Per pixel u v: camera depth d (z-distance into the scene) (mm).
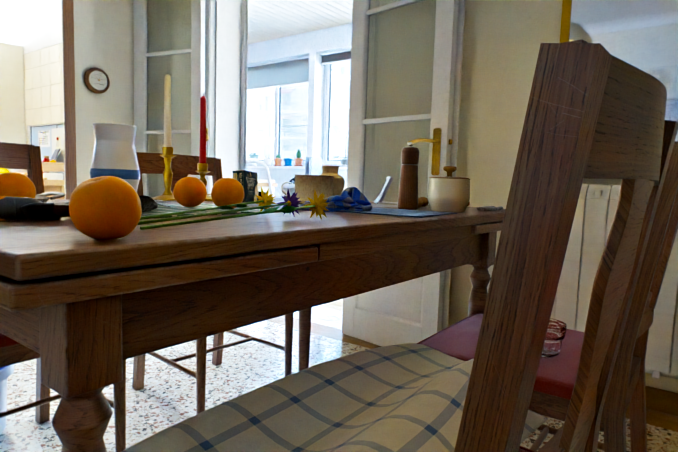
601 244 1905
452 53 2168
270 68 6544
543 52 290
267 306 784
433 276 2279
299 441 581
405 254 1121
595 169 323
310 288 864
